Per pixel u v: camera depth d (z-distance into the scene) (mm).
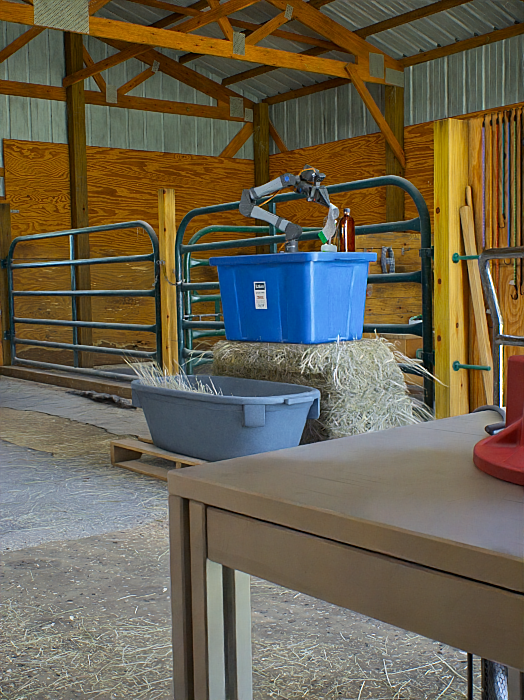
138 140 9949
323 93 10088
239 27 8905
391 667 1991
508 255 2445
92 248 9600
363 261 4025
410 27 8426
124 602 2436
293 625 2247
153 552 2885
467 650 424
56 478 4035
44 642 2171
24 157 9093
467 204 4257
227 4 6910
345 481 557
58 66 9338
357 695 1859
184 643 599
